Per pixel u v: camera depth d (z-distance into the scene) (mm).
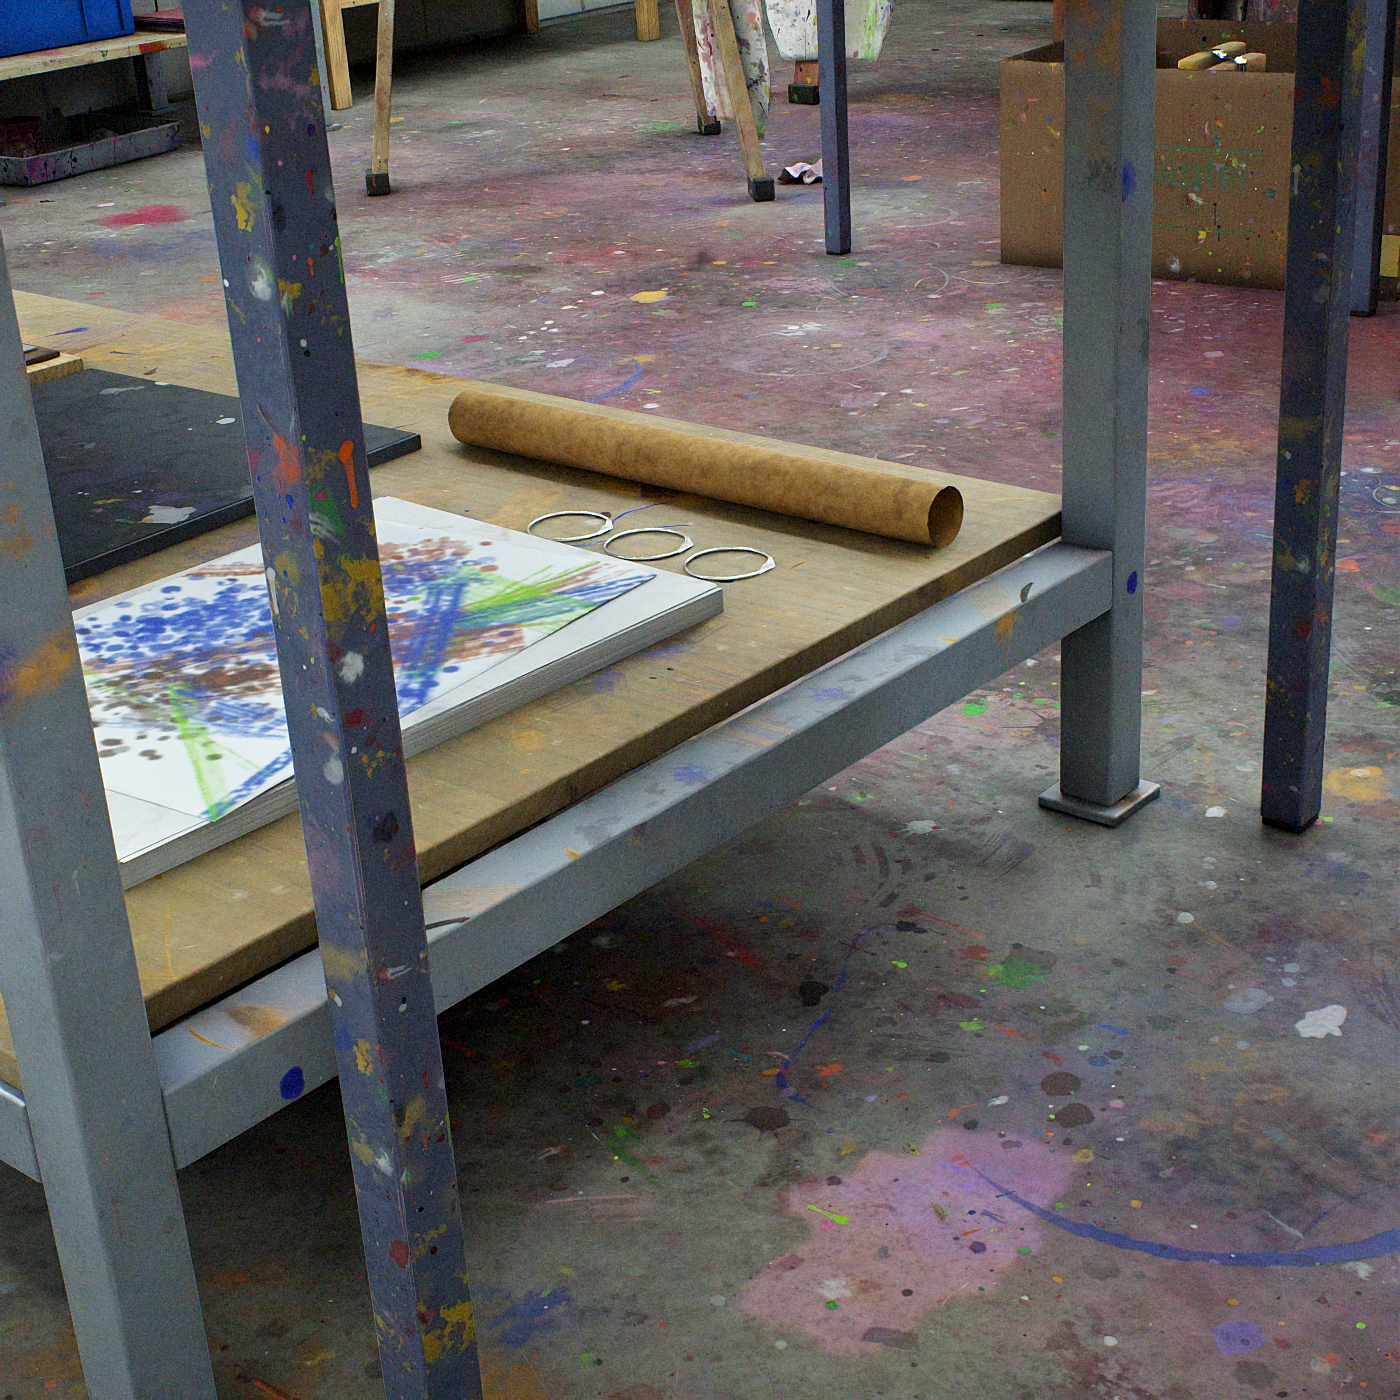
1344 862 1435
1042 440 2252
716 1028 1301
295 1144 1220
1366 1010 1278
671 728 1195
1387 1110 1190
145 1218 935
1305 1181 1139
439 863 1082
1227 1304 1057
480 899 1062
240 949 998
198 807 1090
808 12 4062
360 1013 854
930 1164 1170
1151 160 1357
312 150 733
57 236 3438
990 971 1340
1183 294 2736
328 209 744
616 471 1544
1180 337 2564
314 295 747
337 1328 1079
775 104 4138
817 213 3271
